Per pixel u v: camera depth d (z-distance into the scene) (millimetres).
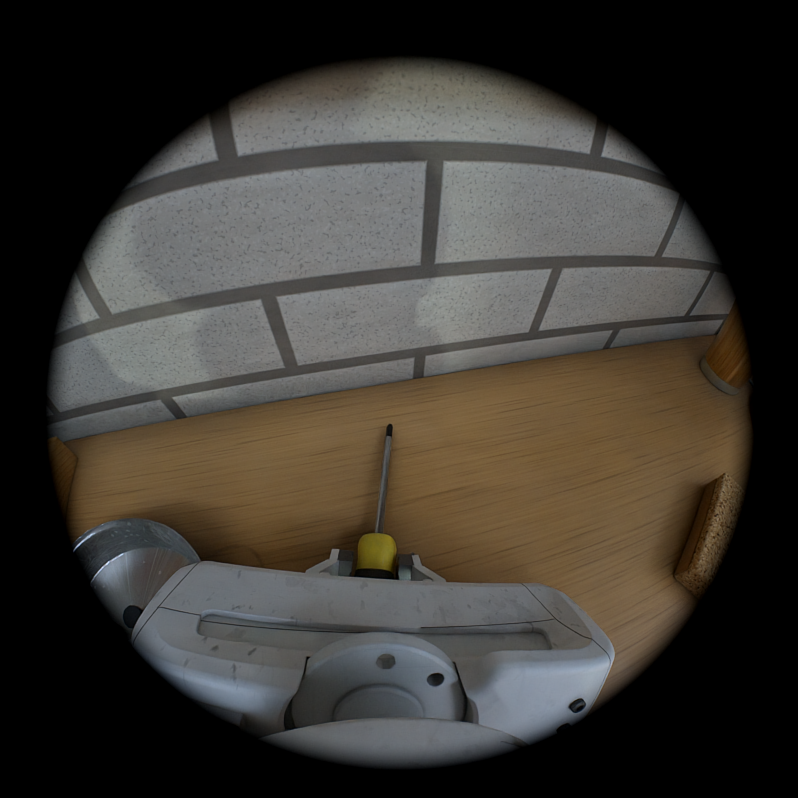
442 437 283
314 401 308
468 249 234
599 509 240
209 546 218
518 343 330
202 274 200
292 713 90
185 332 229
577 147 186
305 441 278
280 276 217
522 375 335
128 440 274
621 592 200
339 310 250
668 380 336
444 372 338
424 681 94
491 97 155
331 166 171
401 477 257
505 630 124
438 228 217
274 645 103
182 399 279
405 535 228
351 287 237
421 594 144
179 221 170
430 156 178
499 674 88
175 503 238
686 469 262
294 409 301
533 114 166
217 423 289
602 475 259
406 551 221
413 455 271
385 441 268
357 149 167
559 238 242
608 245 256
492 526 233
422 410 302
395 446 276
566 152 188
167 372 252
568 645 110
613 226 241
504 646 116
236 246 193
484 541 226
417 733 52
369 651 92
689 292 325
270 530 228
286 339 259
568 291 289
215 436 280
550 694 90
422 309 268
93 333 204
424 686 94
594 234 244
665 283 306
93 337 207
